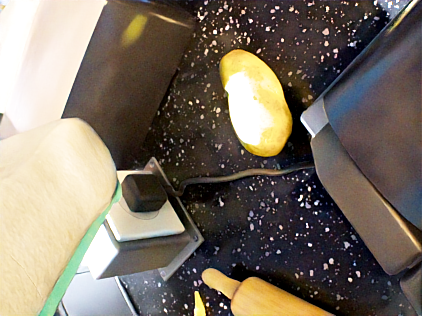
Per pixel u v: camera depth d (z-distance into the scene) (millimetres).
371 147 207
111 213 417
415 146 194
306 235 383
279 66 406
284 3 402
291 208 394
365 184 223
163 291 506
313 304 375
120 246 406
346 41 360
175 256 485
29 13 431
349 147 215
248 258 425
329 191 237
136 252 424
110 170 53
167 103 507
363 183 224
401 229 211
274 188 407
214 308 452
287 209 397
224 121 449
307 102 385
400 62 201
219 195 451
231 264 439
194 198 475
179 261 483
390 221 215
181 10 469
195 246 467
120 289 547
